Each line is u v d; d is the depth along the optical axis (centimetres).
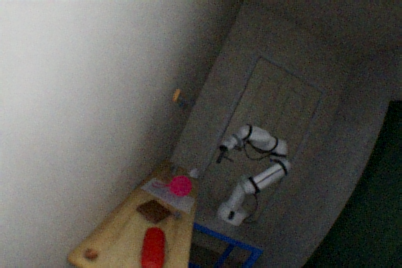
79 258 32.4
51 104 15.8
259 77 156.4
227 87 159.8
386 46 94.9
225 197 174.5
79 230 34.3
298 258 118.4
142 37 26.9
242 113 161.9
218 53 154.3
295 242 131.9
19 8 7.9
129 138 43.7
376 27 87.1
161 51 37.2
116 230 46.8
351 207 105.6
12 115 11.6
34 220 18.5
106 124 29.5
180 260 46.5
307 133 157.6
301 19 133.6
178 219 66.6
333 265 96.9
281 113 159.8
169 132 98.9
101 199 41.2
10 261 14.7
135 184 72.5
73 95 18.6
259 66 155.0
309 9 116.2
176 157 171.6
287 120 159.6
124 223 51.2
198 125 166.2
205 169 169.8
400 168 78.4
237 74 157.5
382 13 73.1
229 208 95.5
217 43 116.6
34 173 16.6
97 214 42.2
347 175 110.7
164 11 28.7
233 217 95.0
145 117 48.5
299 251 121.6
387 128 96.4
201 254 170.9
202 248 180.9
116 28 19.8
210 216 93.9
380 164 96.3
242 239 83.3
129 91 32.4
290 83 154.5
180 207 75.9
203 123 165.6
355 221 98.7
